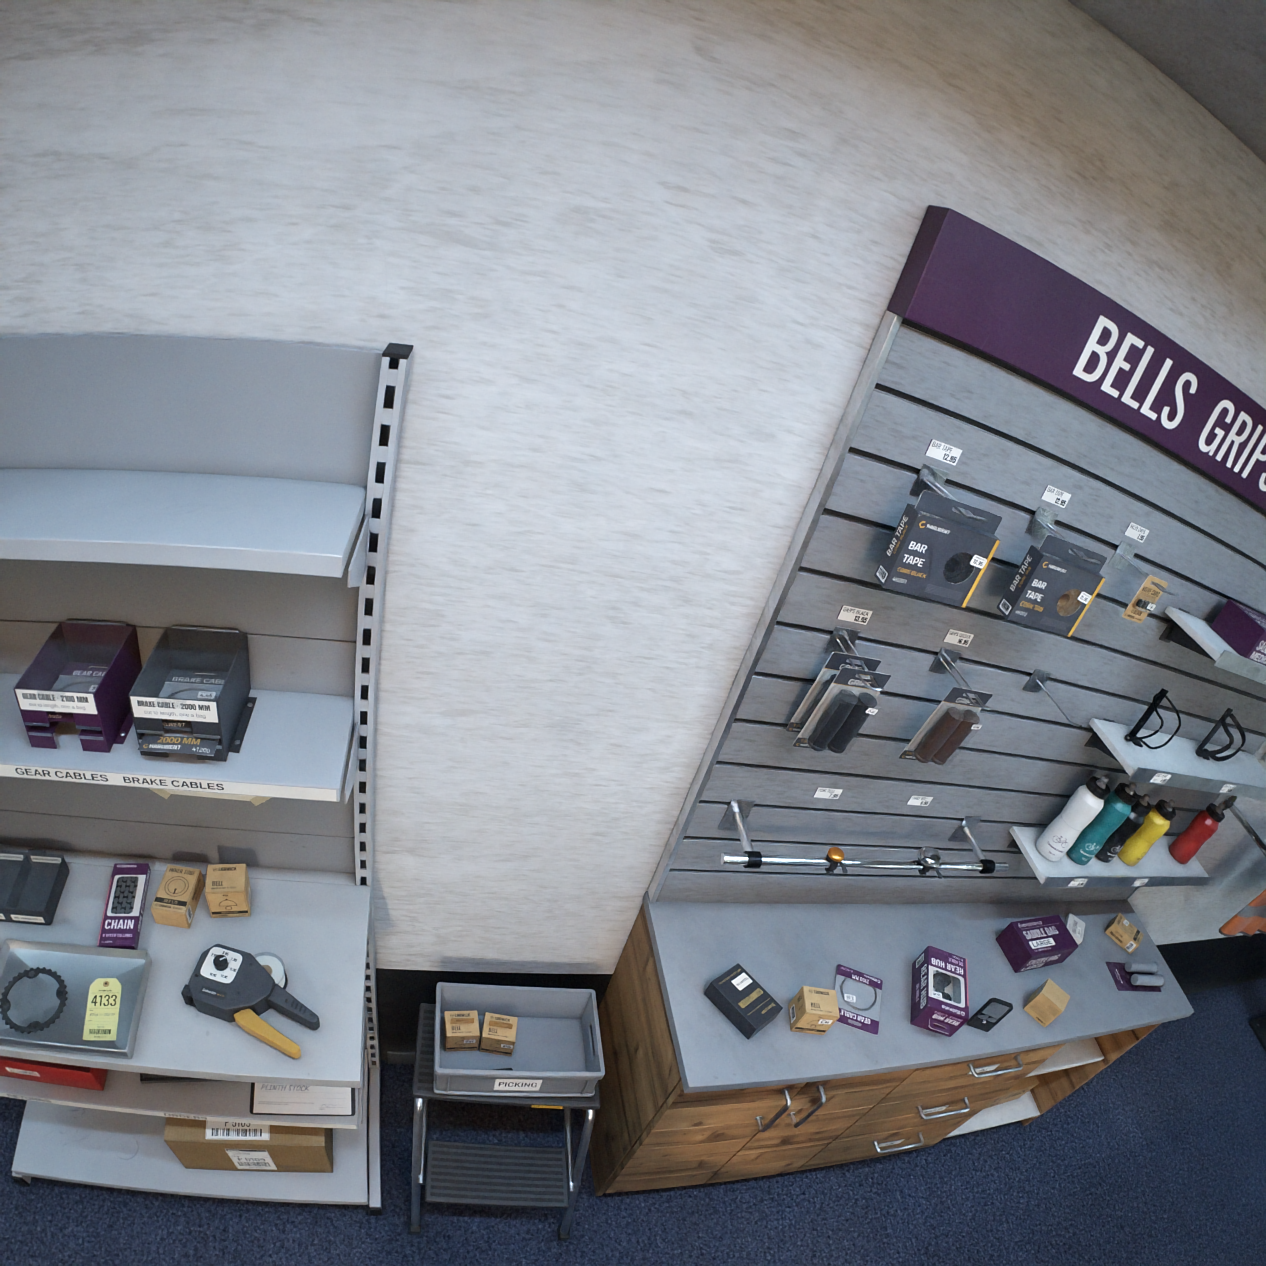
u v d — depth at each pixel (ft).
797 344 2.901
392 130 1.984
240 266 2.194
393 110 1.930
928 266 2.531
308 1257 5.045
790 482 3.389
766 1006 4.742
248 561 2.352
